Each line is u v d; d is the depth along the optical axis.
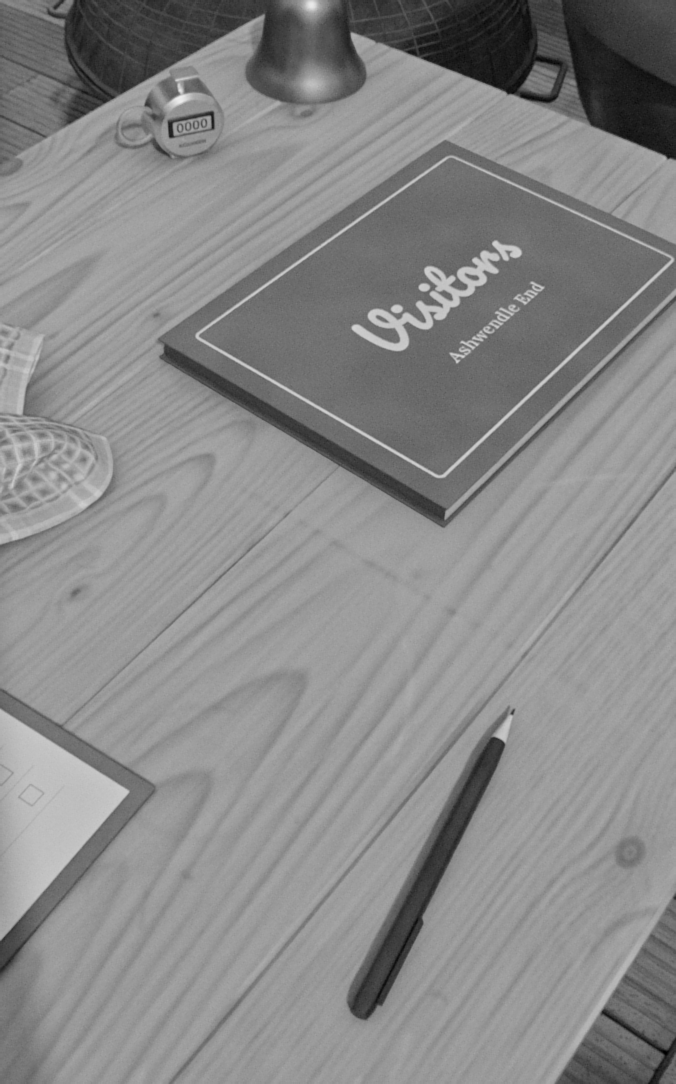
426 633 0.549
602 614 0.559
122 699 0.522
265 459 0.615
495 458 0.600
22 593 0.557
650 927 0.465
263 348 0.647
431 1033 0.436
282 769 0.503
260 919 0.462
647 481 0.613
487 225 0.723
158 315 0.683
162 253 0.719
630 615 0.559
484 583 0.568
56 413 0.631
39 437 0.568
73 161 0.778
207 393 0.644
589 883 0.475
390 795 0.497
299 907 0.465
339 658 0.539
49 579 0.562
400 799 0.497
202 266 0.712
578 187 0.776
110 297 0.692
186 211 0.746
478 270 0.695
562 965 0.453
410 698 0.527
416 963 0.452
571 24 1.028
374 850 0.481
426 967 0.452
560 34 2.374
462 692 0.530
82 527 0.583
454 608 0.559
